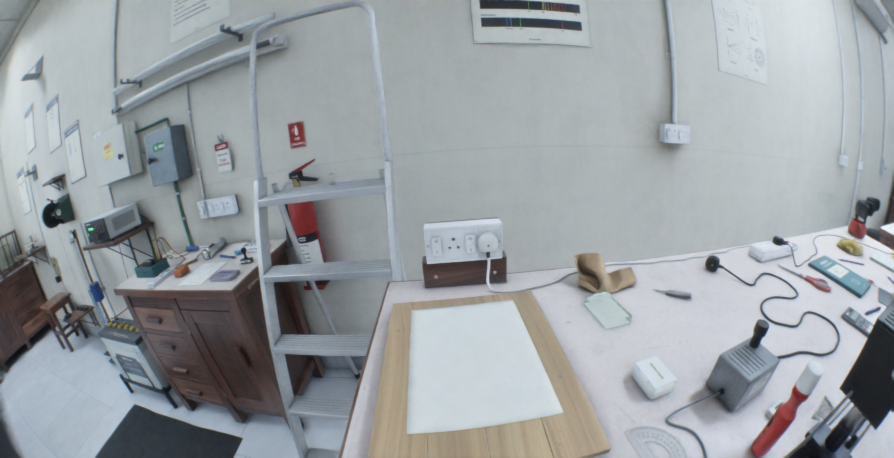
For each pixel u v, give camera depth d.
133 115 1.107
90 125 1.077
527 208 1.362
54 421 0.715
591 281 0.705
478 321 0.586
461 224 0.706
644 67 1.126
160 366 1.122
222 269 1.088
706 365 0.406
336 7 0.747
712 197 1.347
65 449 0.604
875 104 0.936
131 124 1.089
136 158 1.160
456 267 0.745
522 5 1.046
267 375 1.093
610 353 0.490
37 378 0.931
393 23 1.073
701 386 0.370
